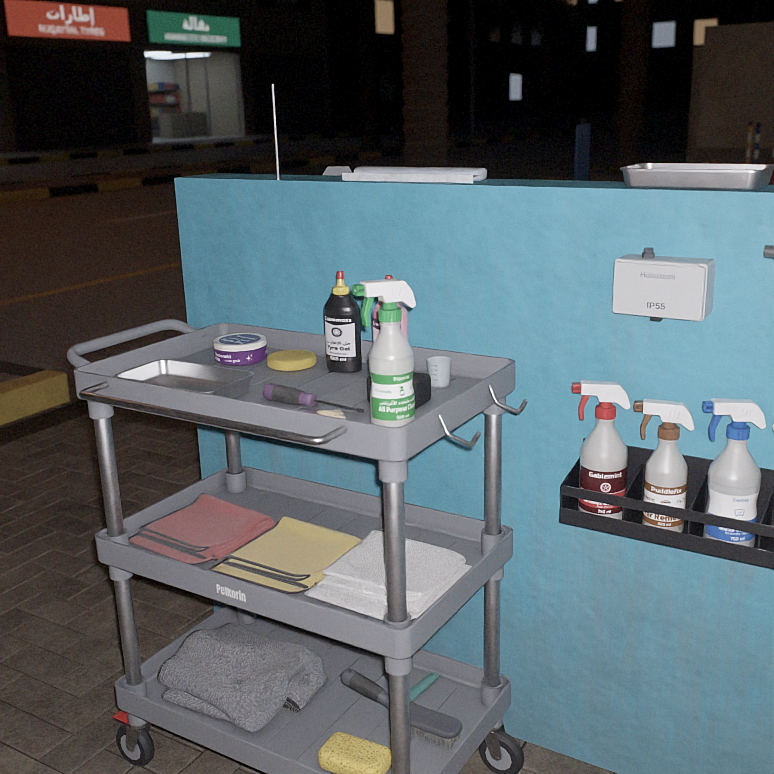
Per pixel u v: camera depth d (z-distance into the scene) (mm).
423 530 1915
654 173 1589
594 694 1924
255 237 2078
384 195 1875
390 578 1478
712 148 12966
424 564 1685
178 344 1964
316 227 1983
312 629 1574
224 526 1912
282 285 2074
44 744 2084
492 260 1787
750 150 12533
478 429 1903
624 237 1640
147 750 1968
